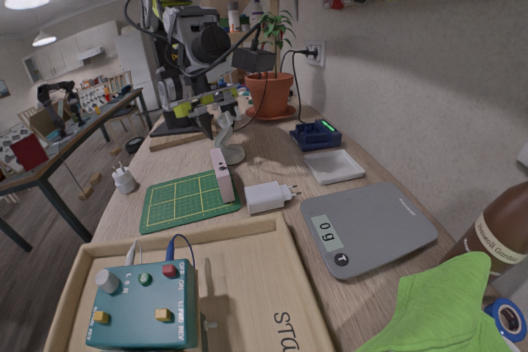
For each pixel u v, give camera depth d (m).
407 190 0.341
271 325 0.178
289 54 0.823
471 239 0.154
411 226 0.254
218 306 0.194
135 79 3.389
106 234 0.279
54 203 0.937
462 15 0.155
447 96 0.223
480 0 0.125
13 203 1.629
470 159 0.209
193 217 0.307
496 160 0.170
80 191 1.797
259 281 0.218
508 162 0.154
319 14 0.495
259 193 0.312
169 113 0.514
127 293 0.135
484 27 0.136
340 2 0.343
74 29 2.676
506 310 0.136
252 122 0.610
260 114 0.616
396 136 0.352
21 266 0.978
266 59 0.287
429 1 0.189
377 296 0.200
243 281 0.219
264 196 0.306
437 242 0.245
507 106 0.142
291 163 0.422
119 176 0.340
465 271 0.106
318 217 0.280
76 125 1.447
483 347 0.107
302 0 0.562
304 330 0.172
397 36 0.275
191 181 0.381
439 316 0.092
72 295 0.171
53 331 0.125
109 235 0.277
